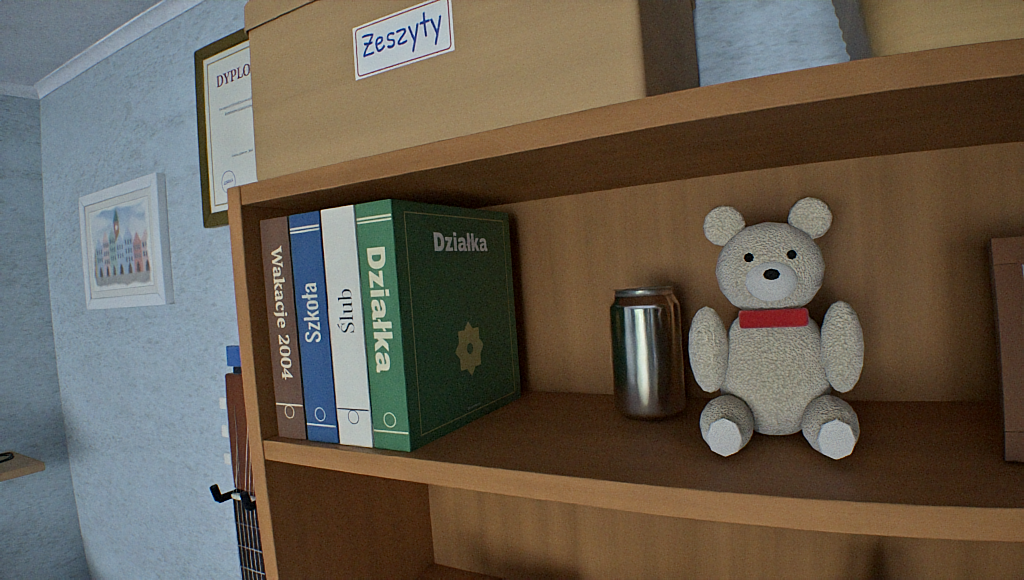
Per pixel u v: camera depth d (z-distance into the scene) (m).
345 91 0.489
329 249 0.516
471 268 0.586
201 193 0.977
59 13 0.982
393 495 0.727
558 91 0.396
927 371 0.503
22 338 1.285
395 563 0.723
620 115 0.368
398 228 0.486
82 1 0.956
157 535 1.173
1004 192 0.463
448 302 0.547
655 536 0.640
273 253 0.552
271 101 0.534
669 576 0.635
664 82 0.424
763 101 0.327
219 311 1.003
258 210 0.569
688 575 0.624
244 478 0.812
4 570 1.196
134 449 1.188
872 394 0.527
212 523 1.065
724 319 0.590
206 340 1.028
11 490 1.235
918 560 0.512
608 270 0.647
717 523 0.606
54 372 1.347
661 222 0.615
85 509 1.342
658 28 0.418
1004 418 0.337
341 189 0.507
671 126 0.359
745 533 0.592
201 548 1.092
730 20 0.575
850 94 0.305
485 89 0.423
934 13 0.303
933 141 0.445
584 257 0.659
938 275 0.494
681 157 0.470
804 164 0.544
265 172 0.543
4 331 1.250
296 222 0.534
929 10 0.305
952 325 0.491
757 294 0.414
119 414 1.209
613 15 0.374
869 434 0.431
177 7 1.007
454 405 0.548
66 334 1.313
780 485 0.354
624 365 0.528
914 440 0.405
